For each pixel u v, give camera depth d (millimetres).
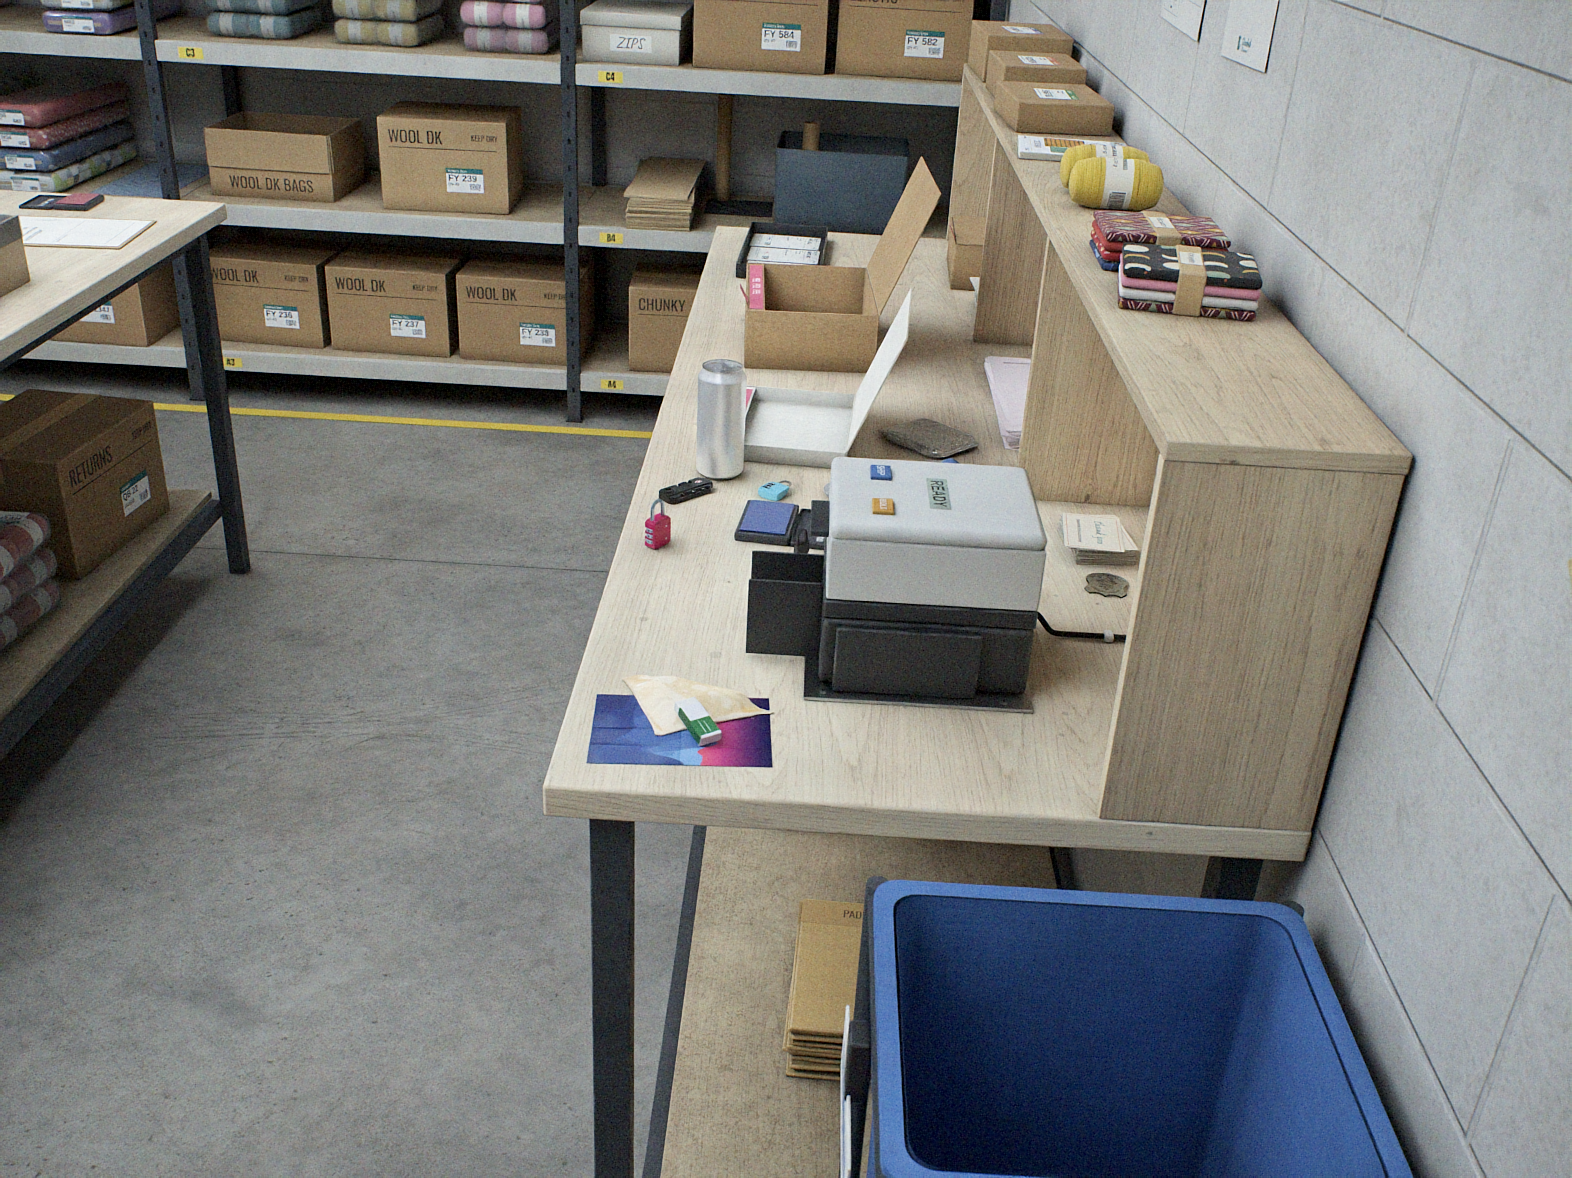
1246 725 1317
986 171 3229
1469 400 1107
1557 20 1007
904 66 4236
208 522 3478
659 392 4611
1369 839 1246
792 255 3099
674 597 1718
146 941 2458
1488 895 1032
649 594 1721
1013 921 1326
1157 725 1320
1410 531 1199
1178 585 1254
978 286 2785
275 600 3527
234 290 4624
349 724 3068
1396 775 1199
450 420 4620
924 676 1526
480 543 3858
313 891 2592
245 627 3405
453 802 2845
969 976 1356
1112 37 2576
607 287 5081
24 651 2844
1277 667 1288
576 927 2542
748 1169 1858
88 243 2916
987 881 2396
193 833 2720
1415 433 1201
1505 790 1016
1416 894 1148
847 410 2294
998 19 4073
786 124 4811
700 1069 2003
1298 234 1521
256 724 3051
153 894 2564
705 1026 2075
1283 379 1348
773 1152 1884
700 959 2197
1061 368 1937
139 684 3165
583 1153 2113
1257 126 1687
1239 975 1344
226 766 2913
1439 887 1109
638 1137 2144
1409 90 1255
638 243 4396
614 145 4859
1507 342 1052
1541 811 967
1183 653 1285
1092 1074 1405
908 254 2381
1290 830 1369
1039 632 1686
